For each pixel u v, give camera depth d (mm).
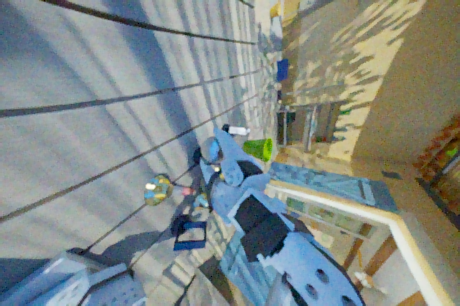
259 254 79
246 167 124
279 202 112
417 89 2375
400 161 2946
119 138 213
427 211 2149
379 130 2831
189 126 320
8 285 169
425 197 2317
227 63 407
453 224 1998
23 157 157
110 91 198
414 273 1781
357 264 4407
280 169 3421
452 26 2050
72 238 193
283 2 2632
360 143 3104
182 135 310
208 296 1345
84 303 158
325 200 2678
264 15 2077
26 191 162
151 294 1127
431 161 2719
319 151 3691
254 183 113
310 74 2919
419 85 2349
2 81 146
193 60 305
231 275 1789
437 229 1968
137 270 270
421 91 2370
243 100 518
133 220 247
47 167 167
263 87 2454
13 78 149
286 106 3401
